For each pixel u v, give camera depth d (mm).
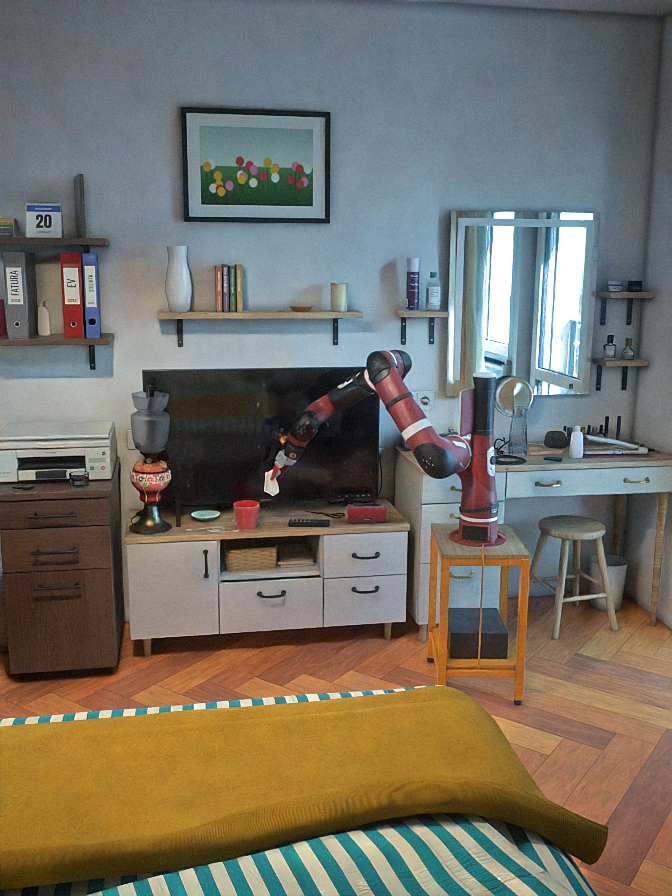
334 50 3559
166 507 3817
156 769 1653
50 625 3258
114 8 3388
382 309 3808
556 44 3709
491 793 1471
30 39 3359
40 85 3397
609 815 2543
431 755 1700
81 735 1744
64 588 3195
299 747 1728
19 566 3194
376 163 3678
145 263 3597
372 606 3611
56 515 3138
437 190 3746
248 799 1561
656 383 3911
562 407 4046
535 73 3718
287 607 3547
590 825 1510
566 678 3382
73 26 3375
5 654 3557
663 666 3488
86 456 3284
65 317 3333
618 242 3933
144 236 3575
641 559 4084
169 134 3514
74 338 3356
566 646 3664
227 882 1307
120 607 3624
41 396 3631
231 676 3380
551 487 3621
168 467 3564
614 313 3998
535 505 4122
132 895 1279
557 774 2746
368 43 3577
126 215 3547
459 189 3761
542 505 4129
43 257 3524
